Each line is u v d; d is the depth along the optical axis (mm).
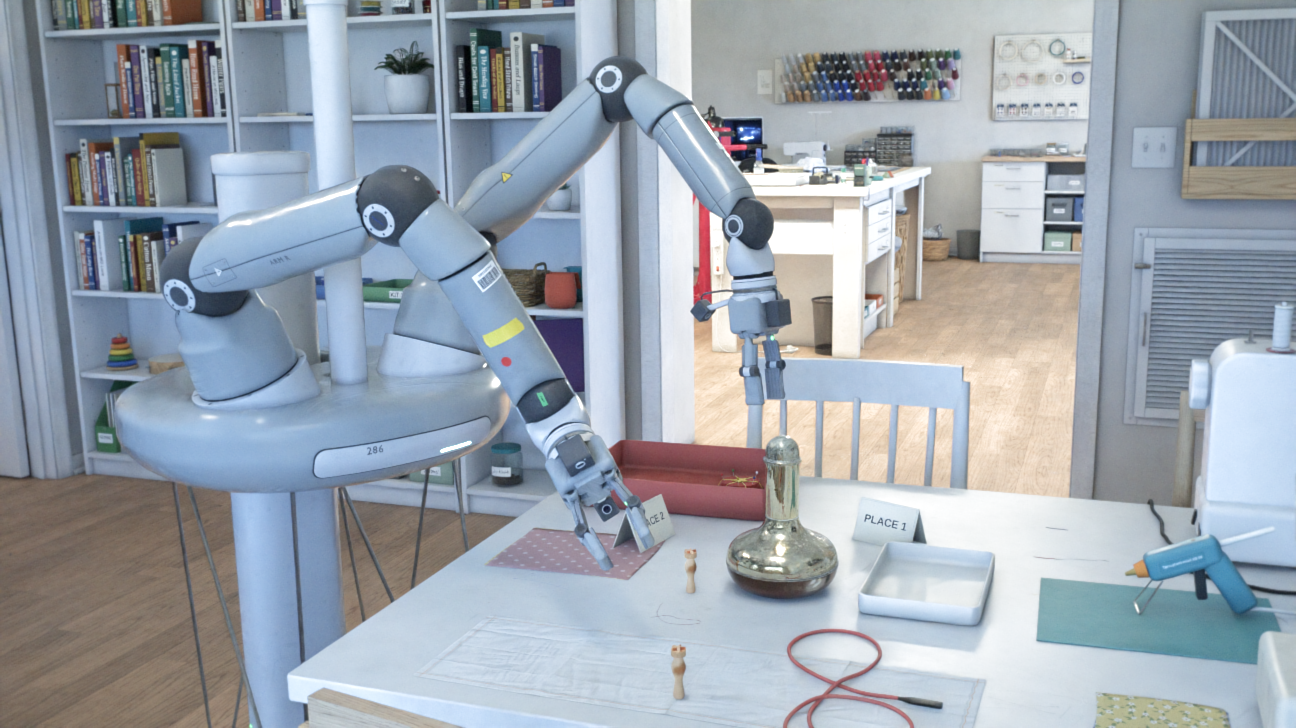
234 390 1621
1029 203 10796
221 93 4361
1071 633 1423
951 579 1589
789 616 1489
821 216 7083
